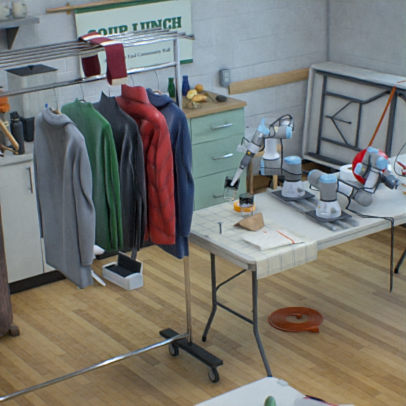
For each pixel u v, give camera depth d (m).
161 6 7.429
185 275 5.436
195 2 7.631
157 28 5.133
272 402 3.706
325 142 8.281
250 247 5.203
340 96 8.054
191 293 6.518
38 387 5.074
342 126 8.105
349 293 6.428
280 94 8.309
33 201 6.461
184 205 5.042
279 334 5.941
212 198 7.433
